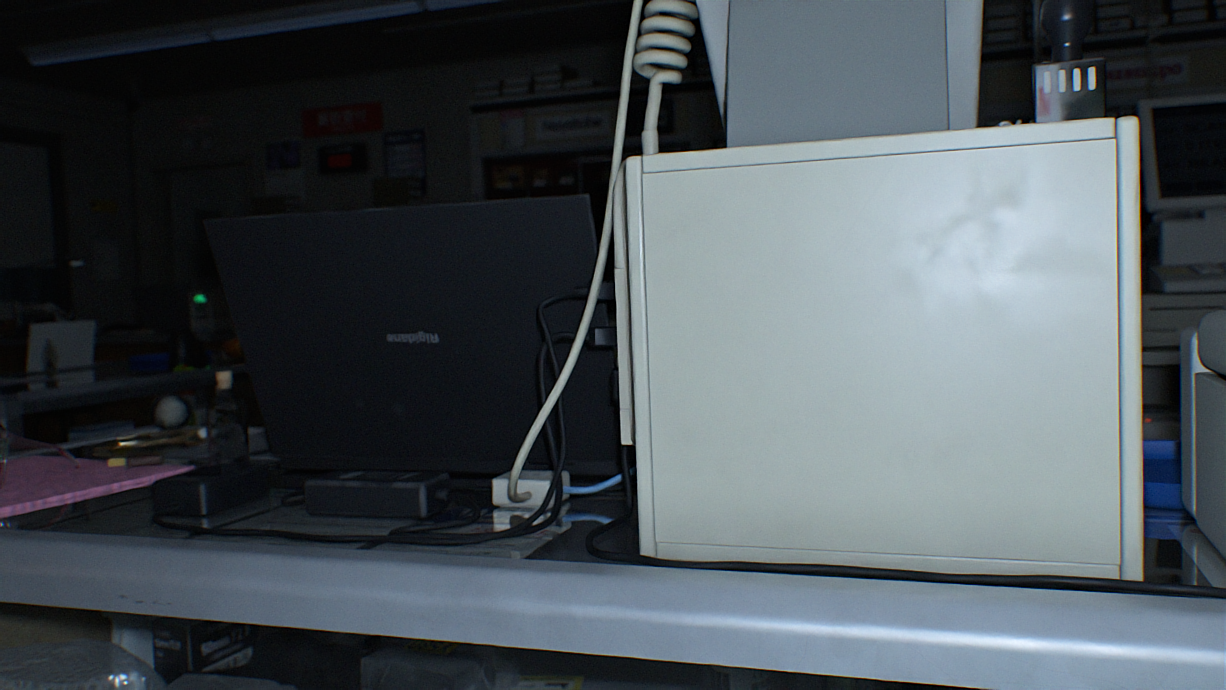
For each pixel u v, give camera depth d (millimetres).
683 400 641
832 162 602
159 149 7224
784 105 673
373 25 5536
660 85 748
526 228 849
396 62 6453
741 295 625
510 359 905
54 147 6760
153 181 7271
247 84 6935
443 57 6363
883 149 592
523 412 924
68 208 6806
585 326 746
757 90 680
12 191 6468
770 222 616
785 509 625
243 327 973
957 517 592
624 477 776
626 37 6024
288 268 931
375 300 919
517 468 754
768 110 675
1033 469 577
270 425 1013
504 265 869
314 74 6714
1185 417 692
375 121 6639
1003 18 4953
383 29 5617
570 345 883
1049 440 573
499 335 898
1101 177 556
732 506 635
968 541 591
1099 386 563
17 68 6225
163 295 5354
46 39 5569
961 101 751
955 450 590
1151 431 2044
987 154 574
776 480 625
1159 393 2575
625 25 5742
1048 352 570
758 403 626
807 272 611
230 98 7000
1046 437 574
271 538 788
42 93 6621
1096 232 559
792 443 621
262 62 6312
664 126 5537
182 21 5312
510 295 879
